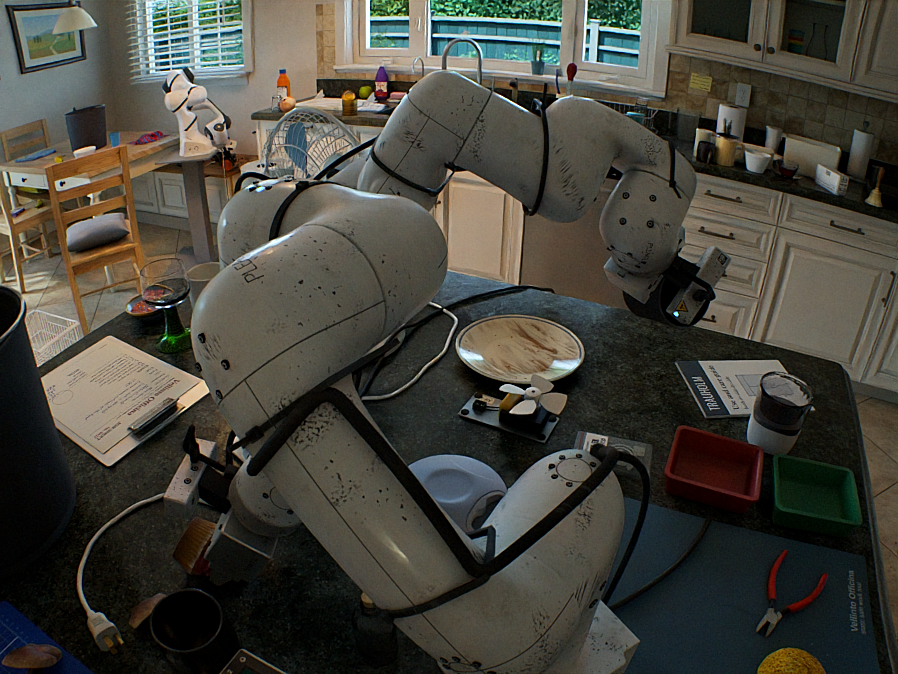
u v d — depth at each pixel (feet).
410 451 2.611
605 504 1.139
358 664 1.714
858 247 6.830
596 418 2.817
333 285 0.939
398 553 0.855
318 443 0.841
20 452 1.773
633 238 1.788
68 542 2.011
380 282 1.025
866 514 2.171
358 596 1.950
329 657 1.730
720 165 7.339
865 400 7.788
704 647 1.717
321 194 1.165
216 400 0.919
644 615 1.857
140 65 13.361
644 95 9.068
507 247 9.314
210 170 12.144
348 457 0.842
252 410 0.859
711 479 2.425
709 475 2.448
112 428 2.621
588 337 3.457
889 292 6.727
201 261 11.449
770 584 1.875
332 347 0.897
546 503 1.103
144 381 2.966
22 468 1.787
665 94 8.882
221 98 12.805
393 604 0.901
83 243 8.310
